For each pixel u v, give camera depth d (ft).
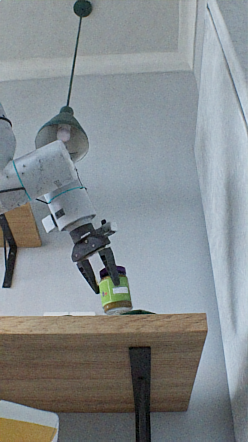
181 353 2.670
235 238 3.309
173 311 4.366
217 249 4.111
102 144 6.067
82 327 2.476
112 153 5.935
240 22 3.462
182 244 4.894
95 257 4.849
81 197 3.358
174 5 6.542
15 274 4.761
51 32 6.905
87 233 3.340
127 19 6.733
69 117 4.449
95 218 5.212
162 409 3.646
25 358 2.762
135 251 4.871
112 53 7.194
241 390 3.153
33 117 6.573
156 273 4.669
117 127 6.290
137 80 7.054
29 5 6.547
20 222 4.644
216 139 3.964
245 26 3.414
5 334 2.481
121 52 7.187
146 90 6.855
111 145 6.043
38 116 6.581
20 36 6.953
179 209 5.226
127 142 6.064
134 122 6.343
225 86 3.445
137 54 7.165
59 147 3.076
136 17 6.705
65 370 2.916
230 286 3.536
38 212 5.326
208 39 4.104
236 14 3.561
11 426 1.824
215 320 4.271
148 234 5.013
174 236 4.972
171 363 2.801
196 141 5.322
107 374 2.966
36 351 2.666
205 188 4.746
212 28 3.866
